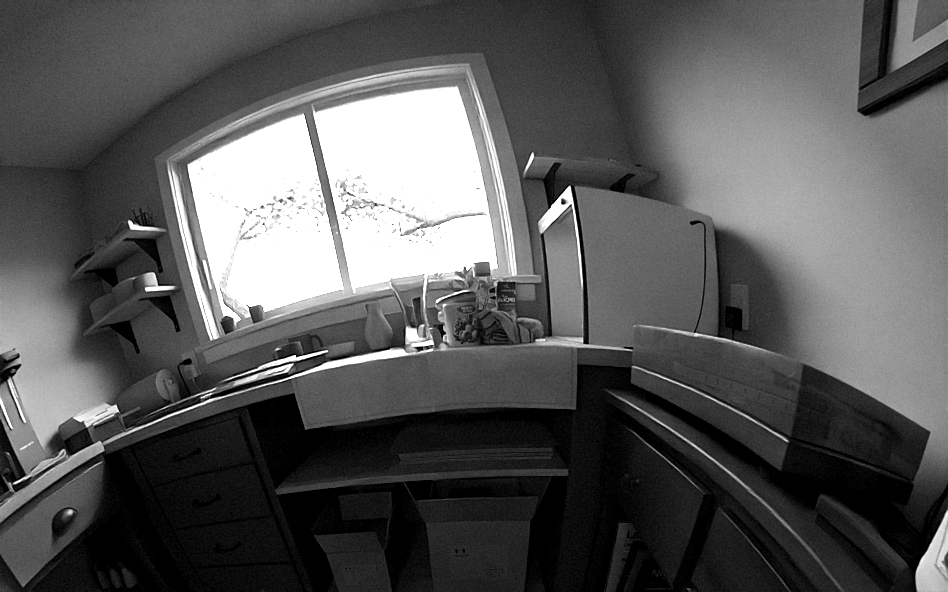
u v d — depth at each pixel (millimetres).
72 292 825
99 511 887
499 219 780
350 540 1089
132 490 1049
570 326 875
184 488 995
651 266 451
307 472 1022
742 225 228
